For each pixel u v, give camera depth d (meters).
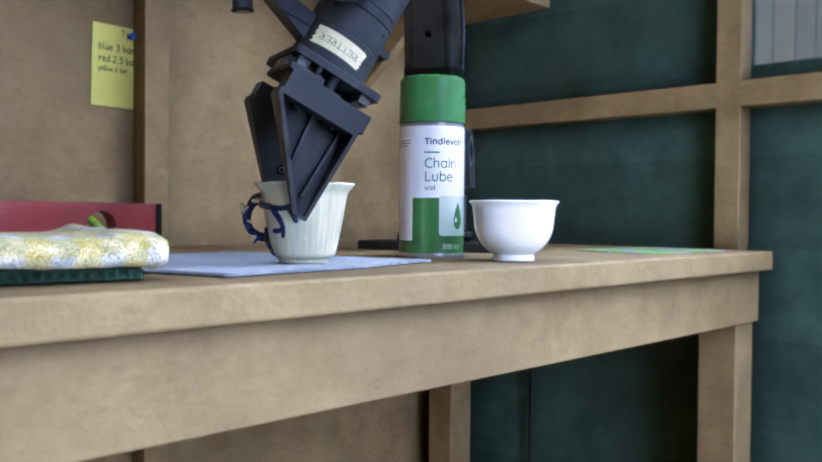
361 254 0.863
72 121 0.999
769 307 1.101
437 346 0.634
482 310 0.671
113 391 0.449
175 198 1.099
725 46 1.104
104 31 1.023
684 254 0.933
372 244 0.999
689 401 1.179
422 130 0.800
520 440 1.383
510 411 1.397
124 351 0.453
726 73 1.103
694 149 1.170
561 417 1.327
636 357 1.235
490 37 1.420
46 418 0.423
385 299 0.569
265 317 0.498
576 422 1.308
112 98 1.032
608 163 1.265
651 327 0.871
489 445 1.428
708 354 1.061
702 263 0.915
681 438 1.187
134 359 0.457
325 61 0.608
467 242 0.958
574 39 1.305
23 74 0.957
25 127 0.960
